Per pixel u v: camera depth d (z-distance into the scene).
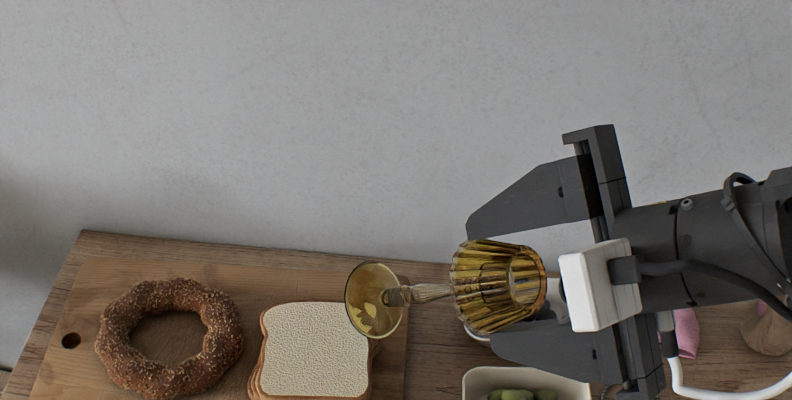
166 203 0.881
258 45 0.736
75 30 0.740
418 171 0.817
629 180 0.797
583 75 0.723
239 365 0.762
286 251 0.902
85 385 0.734
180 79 0.769
